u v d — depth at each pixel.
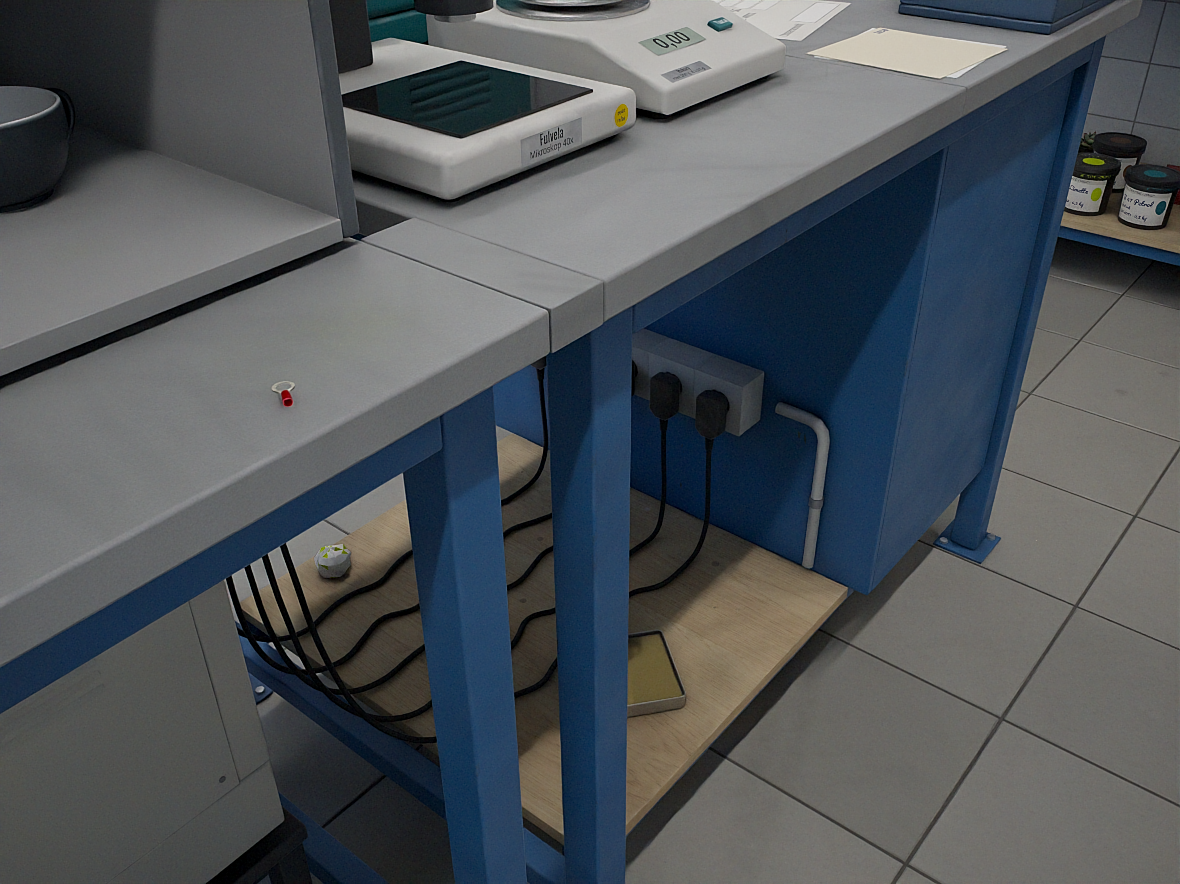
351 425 0.543
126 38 0.766
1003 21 1.208
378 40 1.084
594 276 0.676
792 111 0.960
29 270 0.634
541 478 1.717
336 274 0.681
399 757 1.276
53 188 0.741
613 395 0.775
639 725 1.290
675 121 0.939
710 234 0.749
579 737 0.964
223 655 0.913
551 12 1.010
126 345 0.604
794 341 1.376
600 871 1.053
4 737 0.775
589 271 0.681
